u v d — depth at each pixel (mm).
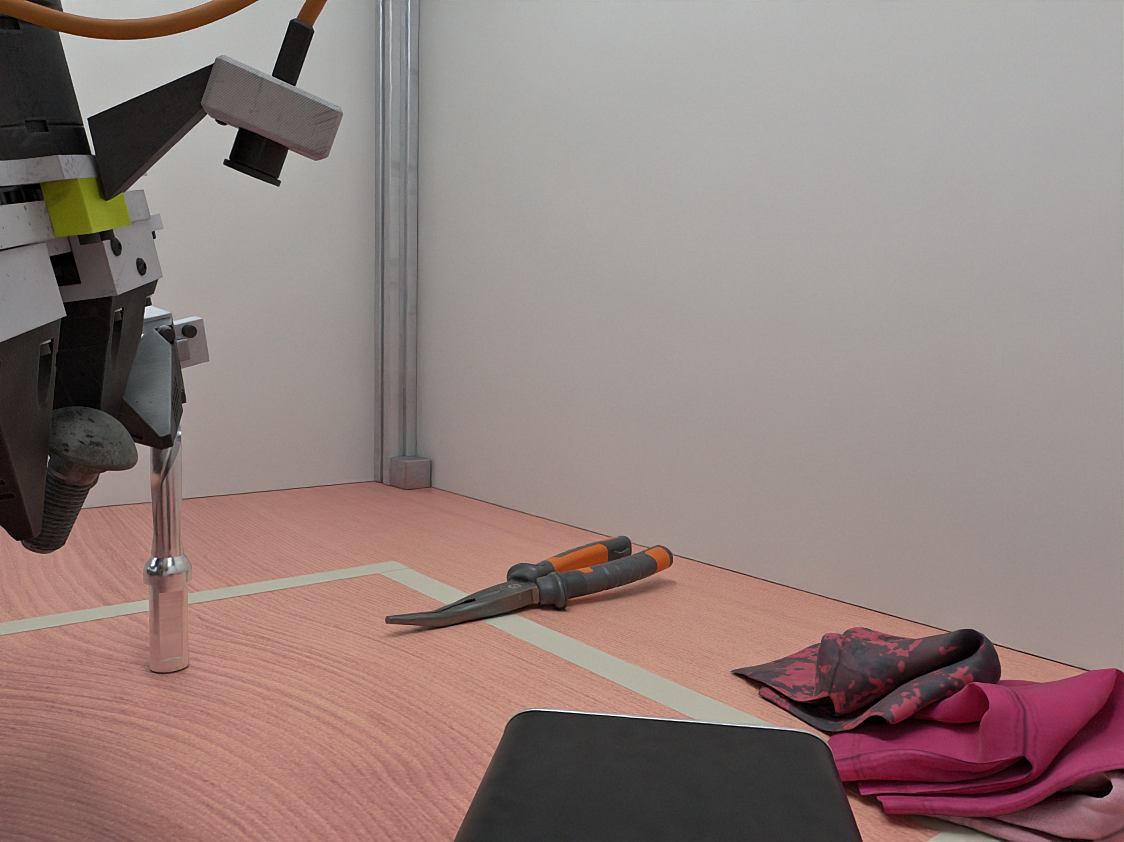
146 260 301
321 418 1082
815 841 219
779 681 474
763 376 693
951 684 398
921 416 592
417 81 1084
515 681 484
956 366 572
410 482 1077
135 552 748
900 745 389
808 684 471
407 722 430
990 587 560
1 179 217
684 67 746
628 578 643
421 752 400
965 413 569
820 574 659
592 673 498
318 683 476
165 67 940
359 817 345
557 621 588
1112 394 502
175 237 960
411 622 557
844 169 631
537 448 926
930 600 592
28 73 227
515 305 947
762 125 685
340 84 1064
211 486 1005
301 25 250
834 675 430
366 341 1112
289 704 449
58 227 237
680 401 764
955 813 340
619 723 284
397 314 1092
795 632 576
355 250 1093
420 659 514
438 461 1084
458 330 1037
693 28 737
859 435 629
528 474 940
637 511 811
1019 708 351
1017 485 545
